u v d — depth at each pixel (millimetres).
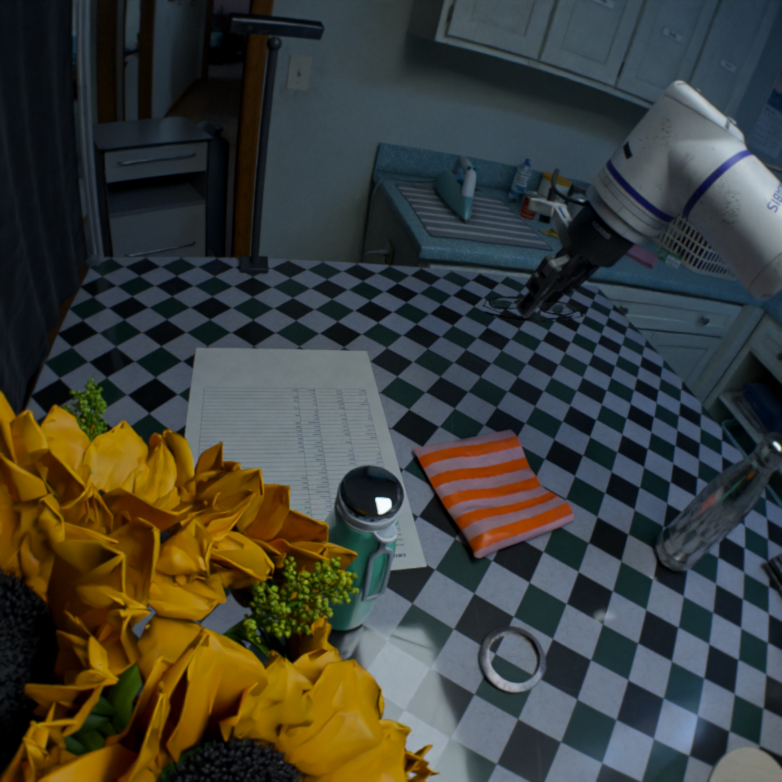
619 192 467
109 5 2435
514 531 610
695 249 1651
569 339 1061
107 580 80
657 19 1131
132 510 115
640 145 435
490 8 1066
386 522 369
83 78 681
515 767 410
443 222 1347
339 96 1439
